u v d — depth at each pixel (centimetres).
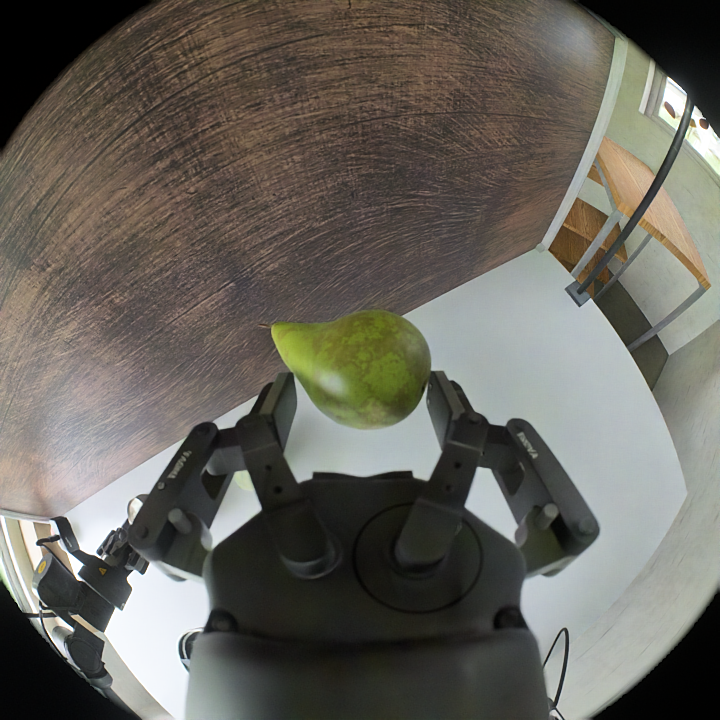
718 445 30.4
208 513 8.0
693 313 86.8
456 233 39.3
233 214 20.2
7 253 6.0
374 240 32.6
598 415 43.3
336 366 11.1
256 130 14.7
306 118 15.6
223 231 21.1
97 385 24.2
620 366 46.3
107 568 16.0
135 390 29.7
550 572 5.6
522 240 52.3
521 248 55.6
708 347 67.2
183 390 36.5
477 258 49.7
